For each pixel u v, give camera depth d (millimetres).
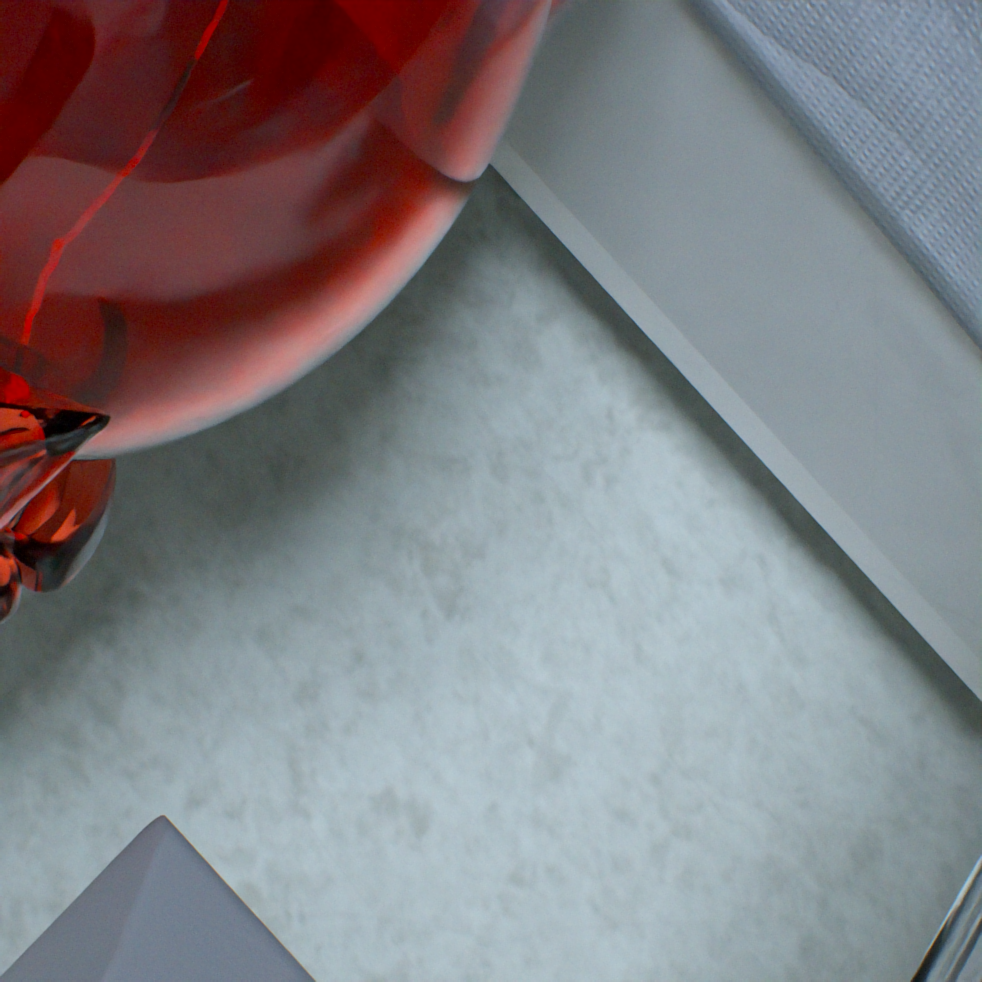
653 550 318
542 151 294
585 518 317
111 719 294
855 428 287
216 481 304
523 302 321
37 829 289
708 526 321
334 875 297
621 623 315
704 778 313
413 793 302
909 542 294
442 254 320
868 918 315
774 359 289
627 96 277
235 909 144
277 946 146
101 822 291
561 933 303
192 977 137
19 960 155
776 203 271
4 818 288
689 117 272
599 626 314
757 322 287
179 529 302
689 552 320
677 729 314
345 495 309
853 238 266
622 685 313
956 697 326
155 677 297
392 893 299
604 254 299
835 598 324
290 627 303
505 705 308
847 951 313
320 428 310
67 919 150
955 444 277
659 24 265
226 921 143
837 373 283
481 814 304
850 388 283
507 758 307
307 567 305
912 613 303
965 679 304
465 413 316
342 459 310
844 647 323
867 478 292
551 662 311
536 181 299
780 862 313
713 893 310
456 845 302
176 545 301
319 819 298
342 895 297
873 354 276
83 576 297
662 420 323
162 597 299
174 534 301
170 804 294
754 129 266
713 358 298
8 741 290
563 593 314
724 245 282
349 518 308
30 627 294
